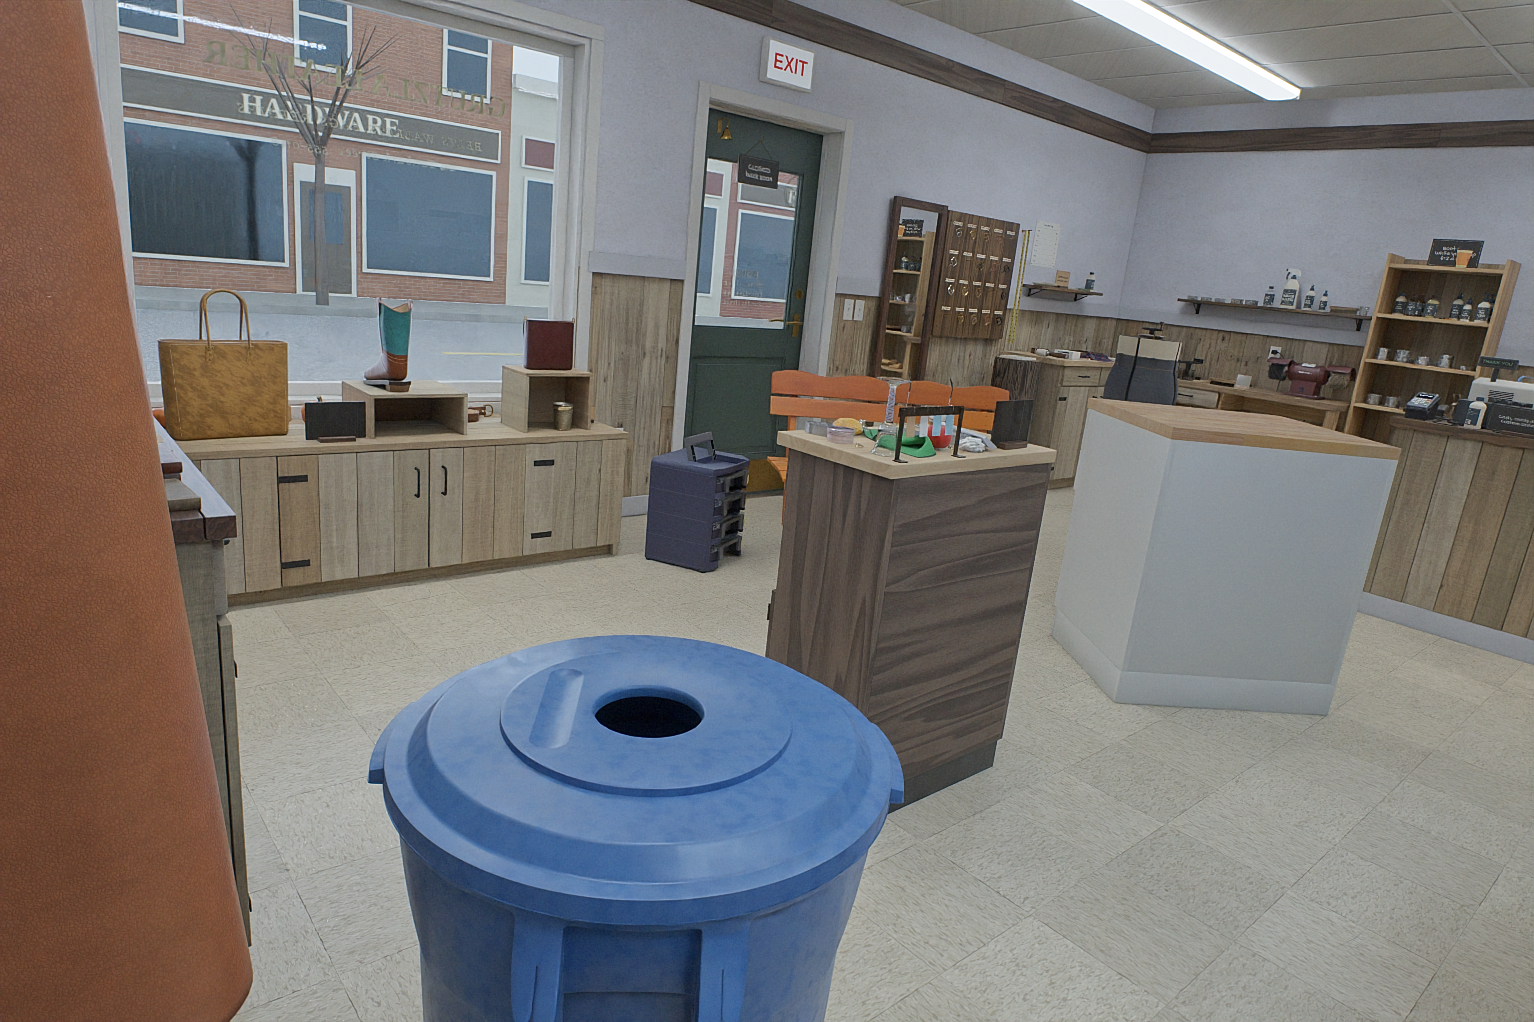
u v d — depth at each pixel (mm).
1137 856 2174
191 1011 638
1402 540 4097
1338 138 5872
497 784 914
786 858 885
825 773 996
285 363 3133
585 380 3788
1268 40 4842
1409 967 1874
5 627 523
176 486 1361
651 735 1370
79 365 524
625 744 996
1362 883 2149
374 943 1669
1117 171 6665
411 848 884
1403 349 5700
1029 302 6338
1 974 560
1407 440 4048
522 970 815
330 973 1590
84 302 522
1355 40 4672
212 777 649
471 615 3195
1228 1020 1687
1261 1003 1737
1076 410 6169
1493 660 3775
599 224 4110
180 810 614
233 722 1402
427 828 877
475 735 1002
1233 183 6414
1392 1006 1759
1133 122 6640
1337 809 2474
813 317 5186
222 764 1405
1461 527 3923
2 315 492
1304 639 2992
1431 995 1798
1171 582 2910
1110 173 6613
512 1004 805
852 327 5313
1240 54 5127
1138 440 2989
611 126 4026
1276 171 6194
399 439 3294
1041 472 2284
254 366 3059
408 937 1692
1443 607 3999
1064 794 2419
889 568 1985
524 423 3620
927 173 5387
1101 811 2355
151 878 602
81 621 546
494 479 3517
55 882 566
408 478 3293
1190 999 1731
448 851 847
